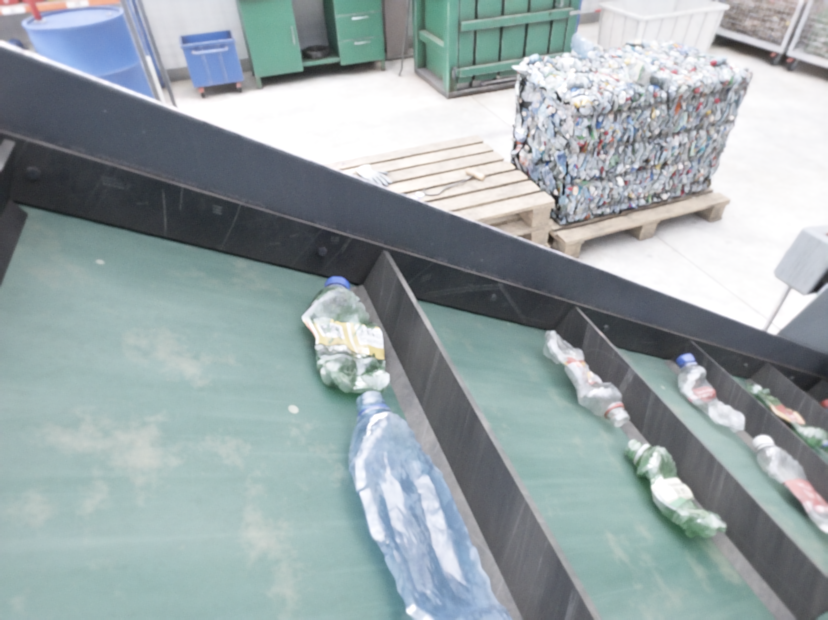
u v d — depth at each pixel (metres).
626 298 0.971
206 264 0.577
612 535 0.547
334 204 0.630
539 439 0.628
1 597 0.259
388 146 4.121
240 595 0.315
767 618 0.565
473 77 4.856
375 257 0.693
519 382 0.723
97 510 0.314
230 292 0.558
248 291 0.576
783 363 1.429
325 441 0.452
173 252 0.565
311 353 0.542
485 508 0.442
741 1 5.471
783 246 2.946
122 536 0.309
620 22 4.763
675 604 0.508
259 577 0.330
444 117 4.536
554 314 0.911
